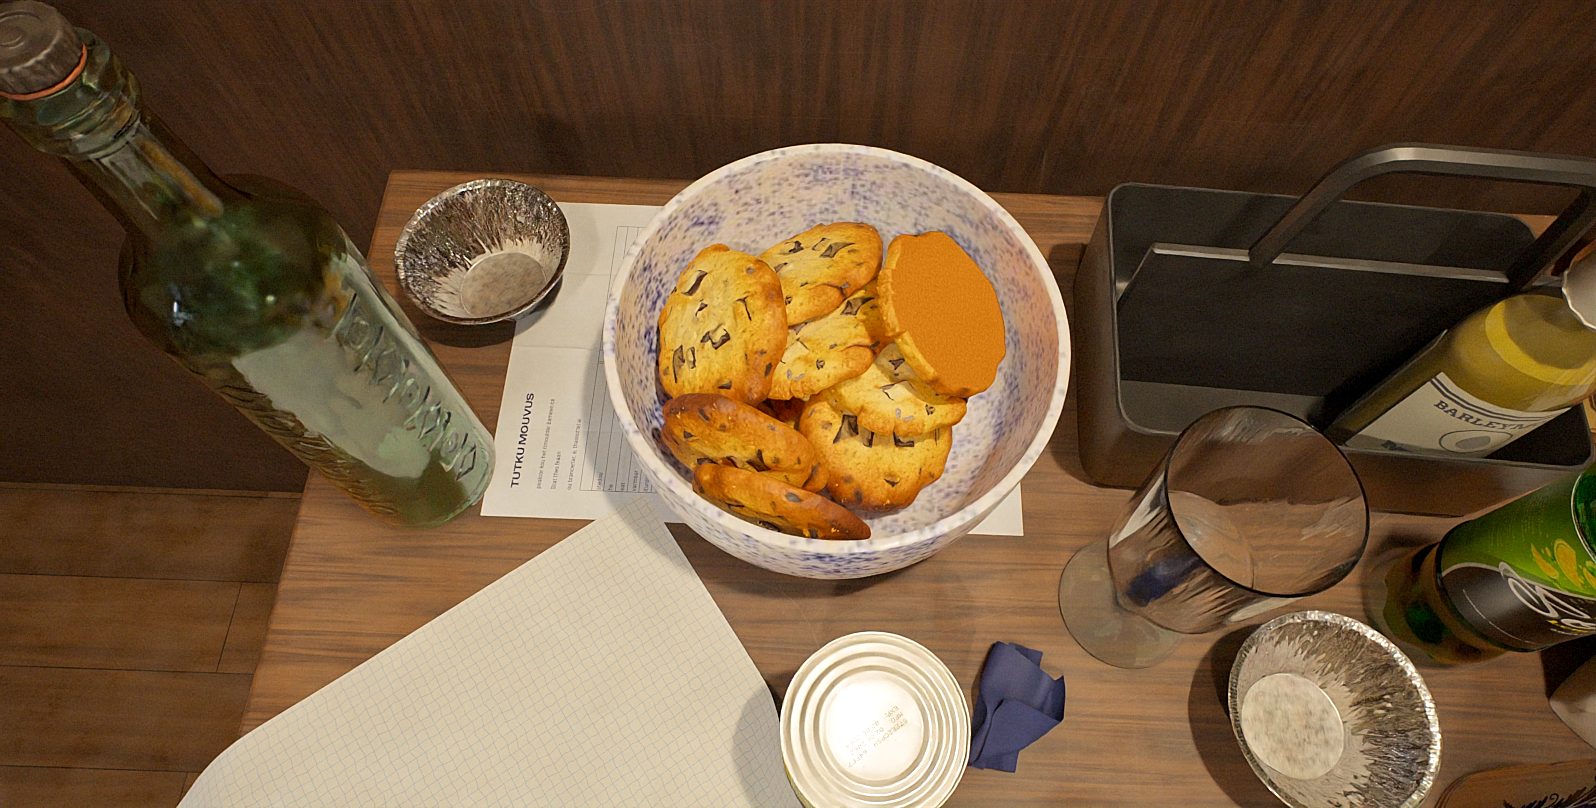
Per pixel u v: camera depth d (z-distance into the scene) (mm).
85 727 1175
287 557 498
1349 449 442
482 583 494
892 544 396
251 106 607
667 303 487
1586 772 383
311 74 579
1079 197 604
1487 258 523
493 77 577
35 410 1072
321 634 482
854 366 441
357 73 577
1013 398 493
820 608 492
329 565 496
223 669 1207
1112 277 478
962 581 500
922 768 367
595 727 465
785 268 475
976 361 461
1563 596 377
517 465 521
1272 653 469
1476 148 363
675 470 493
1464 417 431
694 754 461
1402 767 438
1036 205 600
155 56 570
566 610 488
